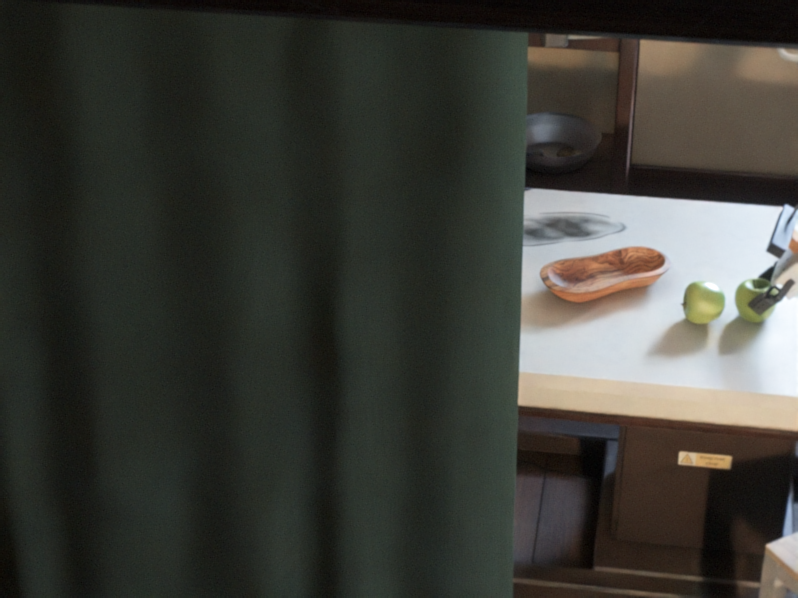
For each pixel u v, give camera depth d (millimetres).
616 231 3496
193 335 1859
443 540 1940
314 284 1800
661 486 3446
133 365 1890
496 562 1963
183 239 1794
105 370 1885
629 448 3408
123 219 1791
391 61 1652
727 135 4634
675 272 3367
